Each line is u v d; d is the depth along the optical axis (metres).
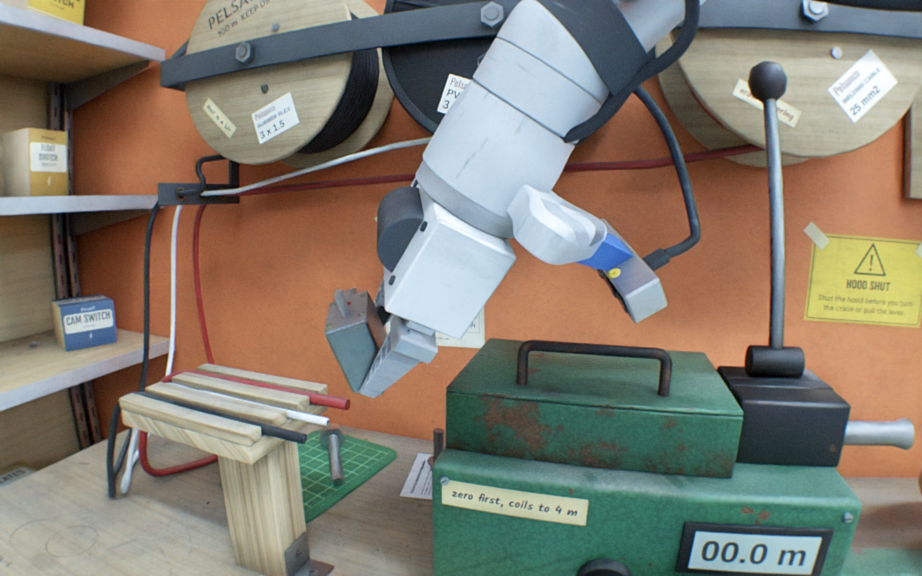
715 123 0.595
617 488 0.321
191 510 0.581
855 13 0.391
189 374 0.534
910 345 0.568
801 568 0.277
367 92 0.715
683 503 0.305
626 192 0.683
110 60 0.866
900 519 0.484
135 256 1.015
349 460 0.737
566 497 0.331
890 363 0.581
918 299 0.557
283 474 0.469
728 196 0.637
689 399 0.337
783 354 0.365
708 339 0.668
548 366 0.423
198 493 0.622
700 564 0.301
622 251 0.311
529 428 0.360
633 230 0.686
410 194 0.299
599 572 0.317
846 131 0.427
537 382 0.385
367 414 0.865
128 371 1.074
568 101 0.237
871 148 0.561
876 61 0.405
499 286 0.760
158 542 0.509
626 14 0.236
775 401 0.324
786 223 0.614
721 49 0.459
